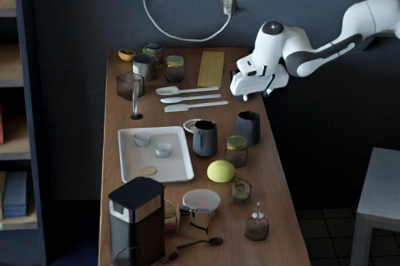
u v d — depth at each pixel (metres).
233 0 3.758
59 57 3.826
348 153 4.208
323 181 4.277
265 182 2.916
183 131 3.159
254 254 2.576
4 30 3.728
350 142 4.177
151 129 3.176
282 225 2.706
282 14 3.816
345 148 4.192
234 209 2.776
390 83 4.035
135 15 3.759
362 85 4.027
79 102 3.945
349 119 4.113
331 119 4.104
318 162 4.219
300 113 4.073
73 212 4.239
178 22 3.792
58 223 4.206
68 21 3.746
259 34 2.783
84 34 3.783
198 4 3.759
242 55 3.791
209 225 2.698
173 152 3.065
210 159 3.037
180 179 2.882
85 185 4.169
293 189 4.285
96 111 3.975
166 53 3.793
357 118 4.114
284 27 2.776
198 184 2.897
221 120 3.281
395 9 2.784
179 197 2.828
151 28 3.796
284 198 2.836
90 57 3.839
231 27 3.826
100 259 2.541
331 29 3.872
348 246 4.093
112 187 2.871
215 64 3.701
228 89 3.506
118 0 3.718
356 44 2.782
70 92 3.916
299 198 4.313
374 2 2.794
